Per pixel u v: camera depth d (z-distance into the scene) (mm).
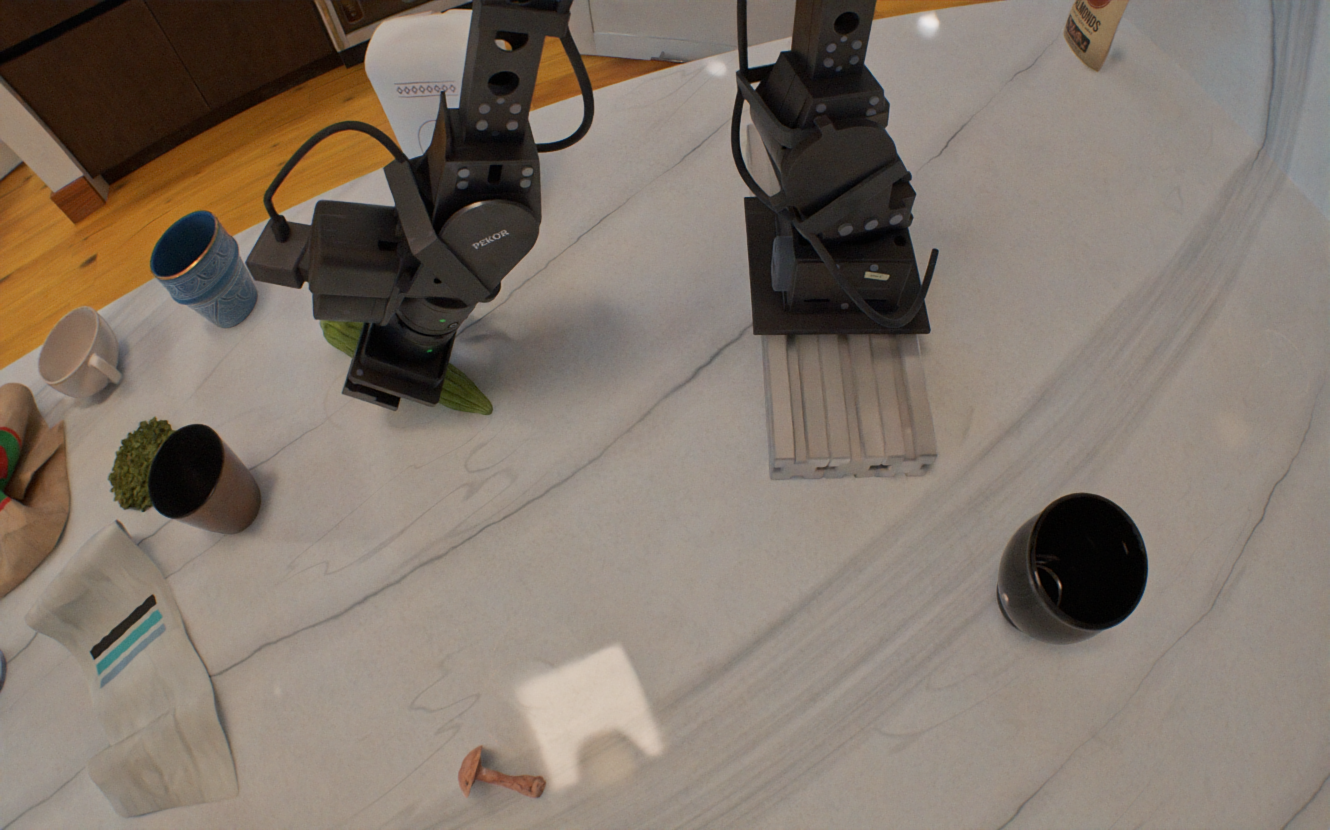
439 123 366
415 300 449
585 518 543
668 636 502
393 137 1979
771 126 408
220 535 552
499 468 565
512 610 516
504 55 319
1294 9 580
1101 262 621
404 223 389
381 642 509
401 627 514
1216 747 424
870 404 525
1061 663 470
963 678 473
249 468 578
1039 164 679
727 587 515
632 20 1927
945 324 598
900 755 454
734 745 466
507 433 578
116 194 2041
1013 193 661
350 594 526
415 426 586
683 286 629
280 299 656
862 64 379
